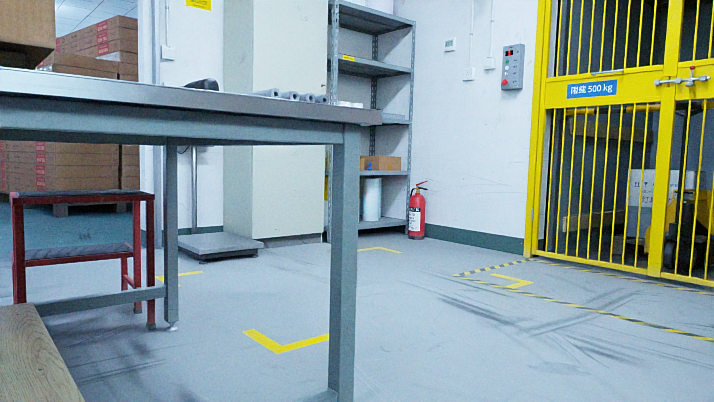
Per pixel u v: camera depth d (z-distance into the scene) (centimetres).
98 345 160.8
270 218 333.7
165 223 171.7
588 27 342.1
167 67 325.2
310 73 344.9
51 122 61.6
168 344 163.2
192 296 218.9
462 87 369.8
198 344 163.8
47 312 149.6
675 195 294.2
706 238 288.4
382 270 279.7
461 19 368.2
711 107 263.8
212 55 344.6
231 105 73.5
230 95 73.3
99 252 189.1
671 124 259.3
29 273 252.2
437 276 268.6
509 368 151.1
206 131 74.8
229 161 347.8
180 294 221.6
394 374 144.8
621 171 399.8
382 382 139.4
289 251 328.6
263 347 162.7
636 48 398.5
